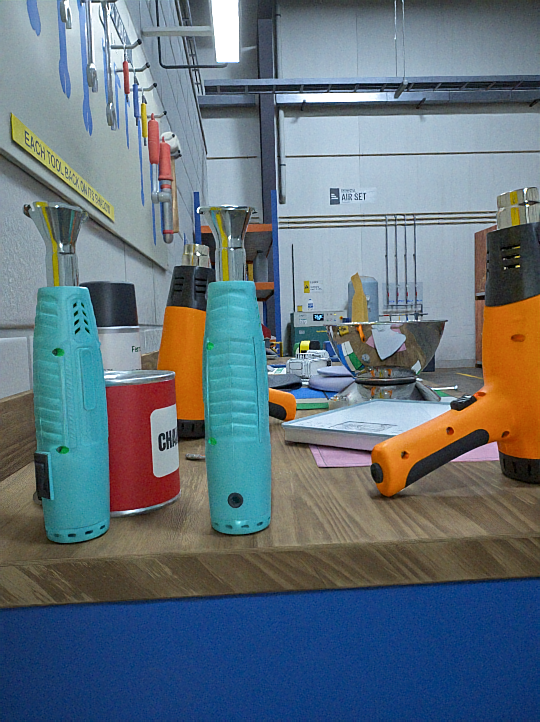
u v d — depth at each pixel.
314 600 0.398
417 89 5.055
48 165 0.736
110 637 0.393
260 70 9.818
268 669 0.401
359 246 10.916
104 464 0.392
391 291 11.009
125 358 0.573
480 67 10.779
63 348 0.369
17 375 0.640
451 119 10.825
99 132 1.033
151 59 1.819
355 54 10.642
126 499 0.432
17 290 0.649
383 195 10.866
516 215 0.465
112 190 1.123
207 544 0.373
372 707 0.407
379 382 0.925
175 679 0.398
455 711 0.410
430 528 0.387
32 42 0.701
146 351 1.507
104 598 0.360
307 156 10.738
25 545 0.382
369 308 10.304
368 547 0.366
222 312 0.375
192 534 0.391
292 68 10.602
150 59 1.796
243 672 0.400
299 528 0.396
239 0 1.481
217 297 0.378
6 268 0.620
